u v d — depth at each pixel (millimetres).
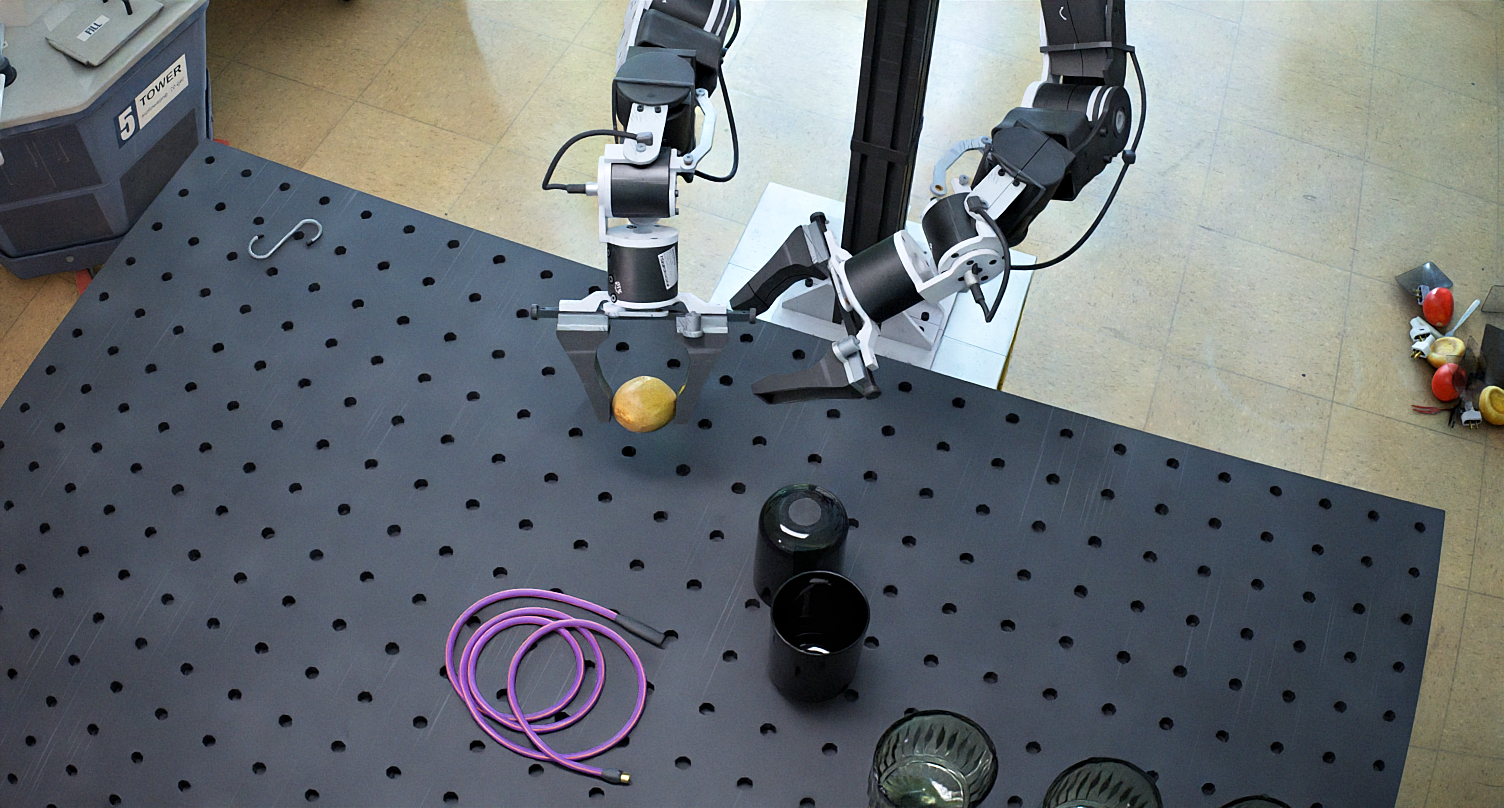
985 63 2866
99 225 2241
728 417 1319
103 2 2122
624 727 1094
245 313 1387
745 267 1863
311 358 1340
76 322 1347
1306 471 2214
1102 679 1141
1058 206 2606
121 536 1182
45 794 976
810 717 1113
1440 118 2819
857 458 1293
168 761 1030
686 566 1209
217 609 1142
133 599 1138
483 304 1397
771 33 2902
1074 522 1251
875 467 1287
